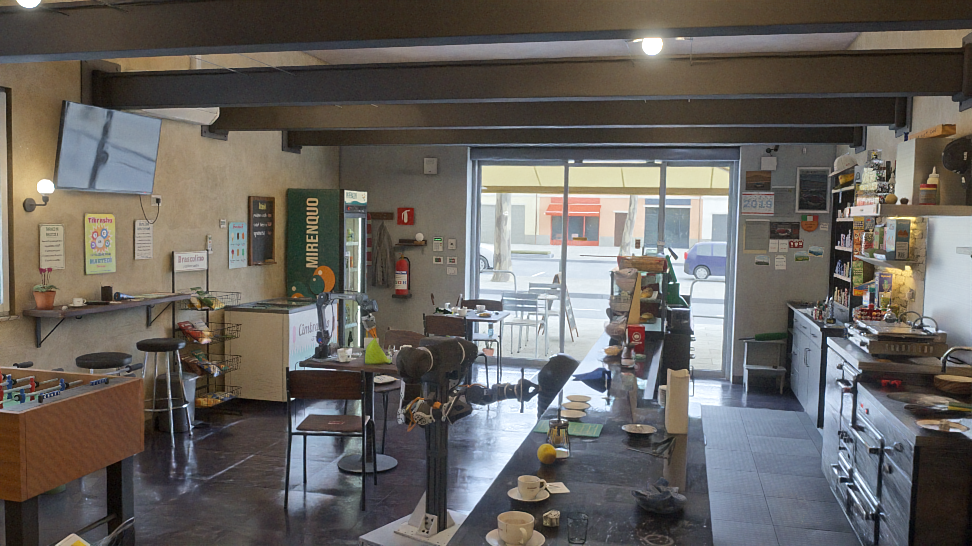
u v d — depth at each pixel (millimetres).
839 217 7170
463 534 1950
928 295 4891
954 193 4290
